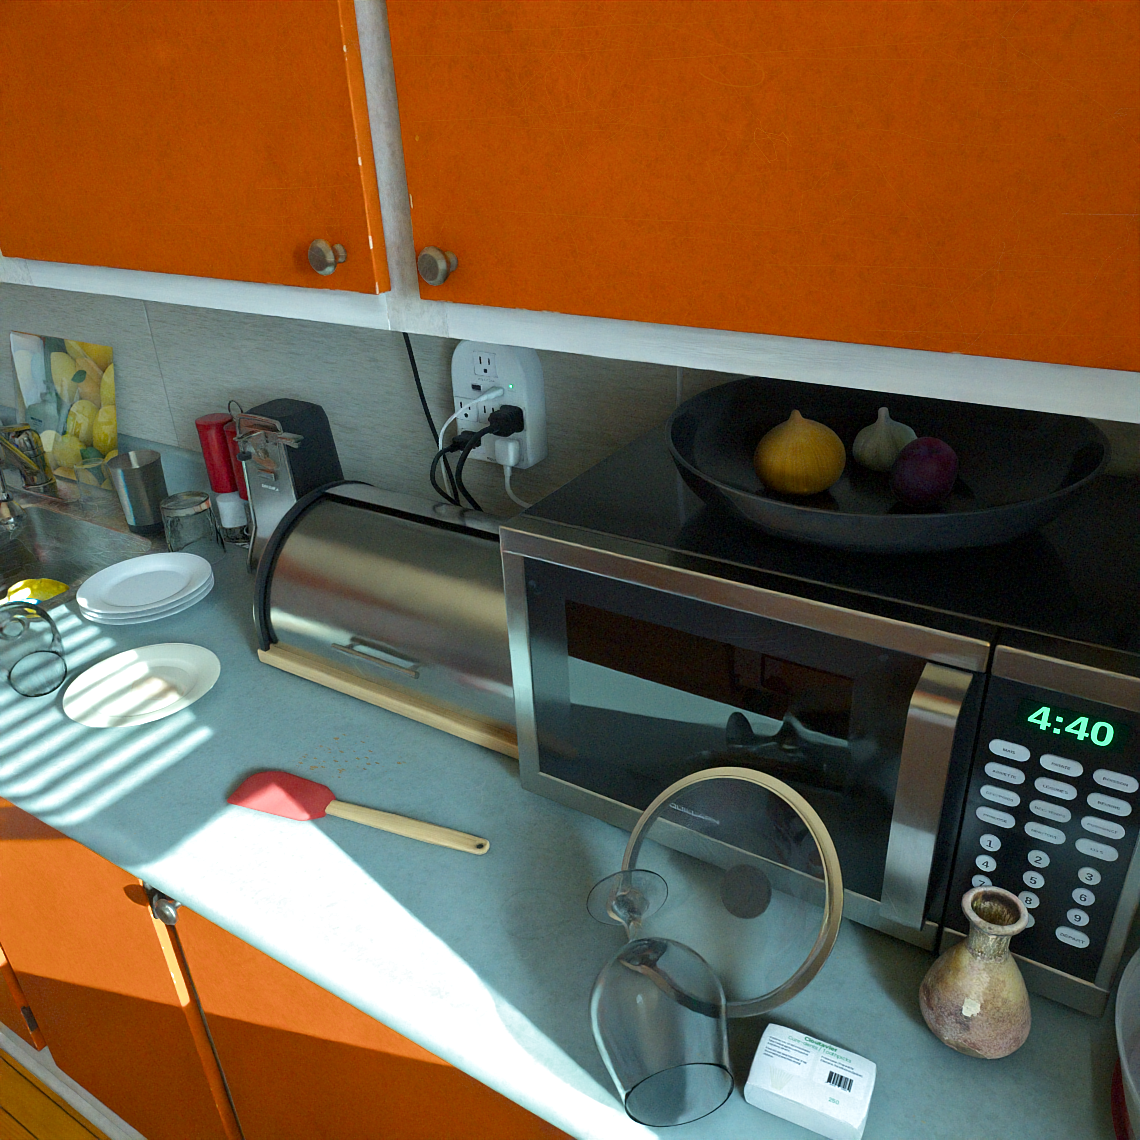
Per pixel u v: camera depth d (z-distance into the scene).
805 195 0.582
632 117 0.619
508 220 0.701
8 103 0.953
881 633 0.648
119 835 0.914
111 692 1.116
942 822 0.688
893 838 0.665
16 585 1.518
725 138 0.593
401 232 0.782
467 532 1.065
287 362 1.388
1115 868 0.630
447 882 0.843
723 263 0.627
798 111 0.564
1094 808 0.621
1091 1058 0.671
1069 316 0.533
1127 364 0.527
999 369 0.582
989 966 0.640
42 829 1.110
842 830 0.740
